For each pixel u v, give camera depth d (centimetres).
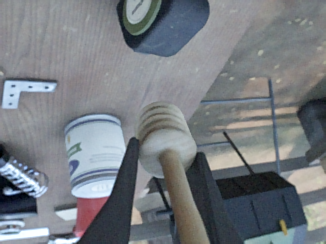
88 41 37.0
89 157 47.8
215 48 43.1
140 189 90.1
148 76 45.5
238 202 178.8
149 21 27.6
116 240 8.8
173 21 27.1
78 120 50.6
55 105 46.7
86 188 49.2
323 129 249.1
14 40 34.1
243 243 9.9
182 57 43.4
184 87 49.9
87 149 48.3
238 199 179.6
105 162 47.7
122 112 52.4
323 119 254.0
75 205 89.2
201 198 11.2
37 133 52.4
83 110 49.4
